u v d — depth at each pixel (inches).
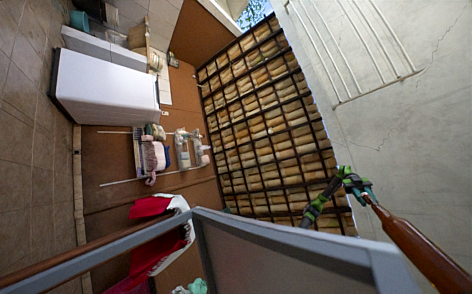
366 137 52.45
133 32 68.78
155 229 13.12
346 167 20.85
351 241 5.37
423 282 40.00
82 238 41.99
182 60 108.32
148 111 55.73
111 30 69.52
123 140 61.82
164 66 92.72
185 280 62.87
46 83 32.30
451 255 35.40
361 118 53.25
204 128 107.07
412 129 41.74
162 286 55.01
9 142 20.70
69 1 45.30
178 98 95.38
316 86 62.52
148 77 57.68
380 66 46.62
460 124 33.55
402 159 44.27
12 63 21.76
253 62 96.12
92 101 39.94
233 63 103.66
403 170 44.19
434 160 38.13
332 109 59.09
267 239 7.64
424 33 36.95
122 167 58.49
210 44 100.11
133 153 63.80
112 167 55.50
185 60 109.22
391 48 43.54
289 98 82.42
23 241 21.12
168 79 92.51
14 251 19.12
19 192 21.80
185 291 37.54
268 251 8.89
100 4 52.89
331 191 22.60
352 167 53.91
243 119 94.55
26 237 21.89
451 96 34.40
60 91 34.11
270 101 90.70
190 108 101.65
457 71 32.99
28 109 25.64
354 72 53.32
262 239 7.94
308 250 5.76
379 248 4.56
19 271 15.34
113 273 45.07
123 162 59.37
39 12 28.98
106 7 54.57
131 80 51.36
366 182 16.39
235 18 88.19
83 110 42.14
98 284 41.23
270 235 7.76
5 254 17.61
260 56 92.77
